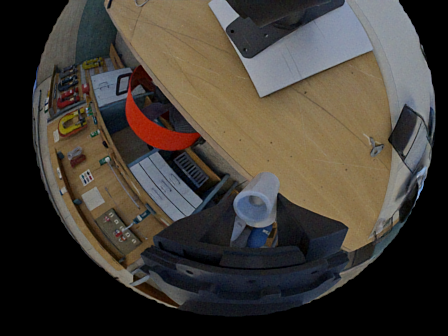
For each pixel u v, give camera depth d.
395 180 0.125
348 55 0.142
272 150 0.262
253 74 0.223
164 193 0.984
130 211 0.994
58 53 0.666
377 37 0.104
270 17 0.082
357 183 0.188
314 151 0.222
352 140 0.181
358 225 0.195
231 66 0.246
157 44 0.319
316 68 0.174
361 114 0.162
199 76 0.286
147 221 1.036
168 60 0.316
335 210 0.228
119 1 0.389
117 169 1.218
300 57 0.180
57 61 0.747
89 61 1.668
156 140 0.719
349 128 0.180
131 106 0.629
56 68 0.786
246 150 0.291
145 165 1.051
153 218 1.106
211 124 0.313
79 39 1.128
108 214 0.737
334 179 0.215
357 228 0.197
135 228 0.844
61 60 0.881
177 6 0.251
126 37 0.400
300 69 0.186
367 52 0.127
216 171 1.613
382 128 0.143
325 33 0.148
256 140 0.272
